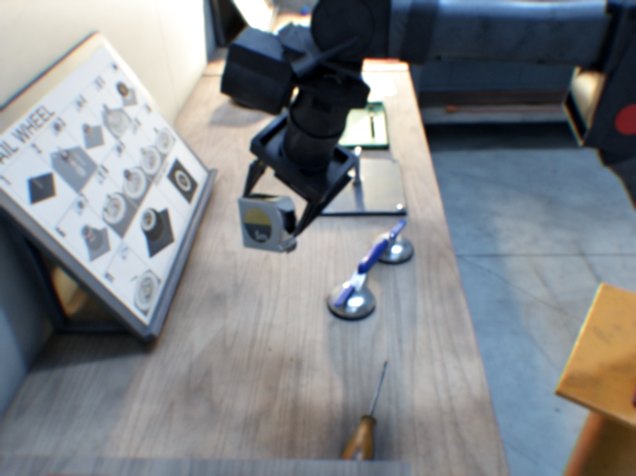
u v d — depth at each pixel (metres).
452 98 3.063
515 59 0.462
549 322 1.975
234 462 0.499
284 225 0.650
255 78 0.504
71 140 0.779
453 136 3.172
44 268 0.744
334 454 0.632
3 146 0.665
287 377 0.724
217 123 1.368
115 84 0.935
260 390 0.709
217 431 0.663
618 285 2.114
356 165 1.057
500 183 2.741
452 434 0.646
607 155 0.487
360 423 0.664
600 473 0.746
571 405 1.693
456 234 2.419
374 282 0.867
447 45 0.459
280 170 0.590
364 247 0.940
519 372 1.803
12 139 0.682
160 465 0.500
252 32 0.518
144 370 0.744
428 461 0.620
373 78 1.566
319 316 0.812
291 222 0.656
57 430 0.674
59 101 0.789
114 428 0.673
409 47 0.460
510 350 1.879
